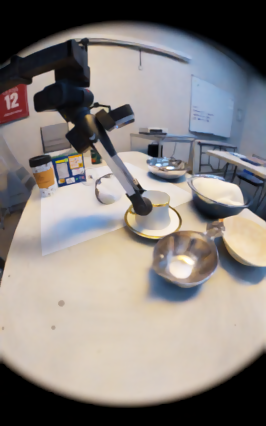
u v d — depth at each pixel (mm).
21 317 151
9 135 1214
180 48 1122
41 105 161
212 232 218
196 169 2555
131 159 876
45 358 107
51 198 473
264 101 1602
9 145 1282
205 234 226
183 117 1930
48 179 449
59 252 274
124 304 189
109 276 232
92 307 184
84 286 214
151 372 102
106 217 372
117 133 1777
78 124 216
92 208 409
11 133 1213
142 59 1185
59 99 152
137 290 209
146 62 1227
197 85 1597
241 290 180
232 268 222
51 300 186
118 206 414
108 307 185
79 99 182
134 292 206
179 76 1458
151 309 180
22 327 137
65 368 101
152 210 282
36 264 244
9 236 1306
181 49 1136
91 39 793
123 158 905
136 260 260
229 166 2927
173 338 140
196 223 342
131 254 272
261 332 107
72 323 159
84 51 120
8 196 1625
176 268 230
